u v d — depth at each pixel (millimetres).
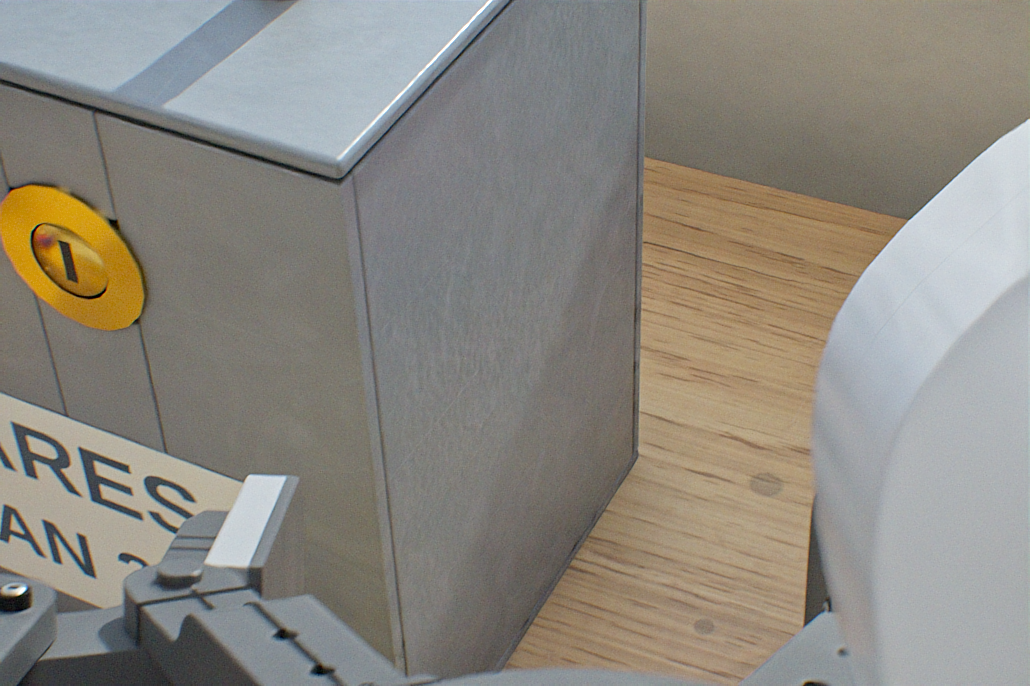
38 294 354
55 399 376
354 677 168
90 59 318
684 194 574
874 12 557
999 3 538
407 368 343
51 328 361
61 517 403
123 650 197
